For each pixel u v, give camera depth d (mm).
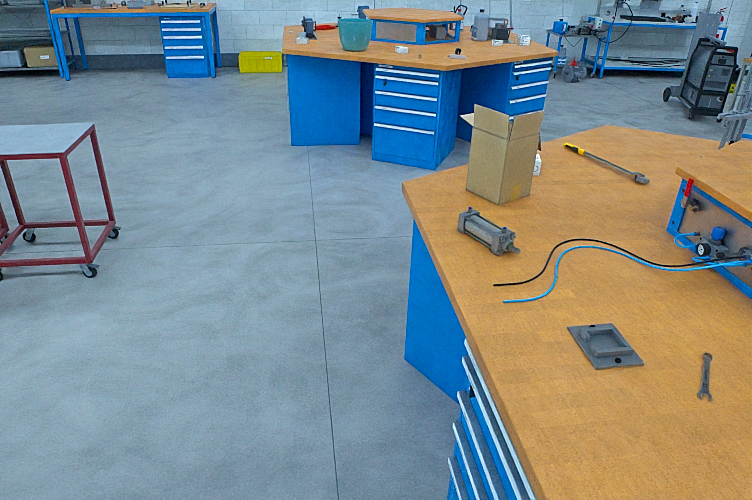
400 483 1949
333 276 3143
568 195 2048
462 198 1992
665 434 1041
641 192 2099
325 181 4367
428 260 2179
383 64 4391
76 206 2824
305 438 2115
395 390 2360
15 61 7201
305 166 4642
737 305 1436
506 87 4802
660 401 1119
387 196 4147
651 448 1011
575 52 8805
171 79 7366
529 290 1473
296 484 1931
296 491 1906
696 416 1084
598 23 7905
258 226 3657
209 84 7152
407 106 4477
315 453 2054
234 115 5919
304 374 2429
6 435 2060
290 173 4495
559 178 2196
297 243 3469
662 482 944
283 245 3441
